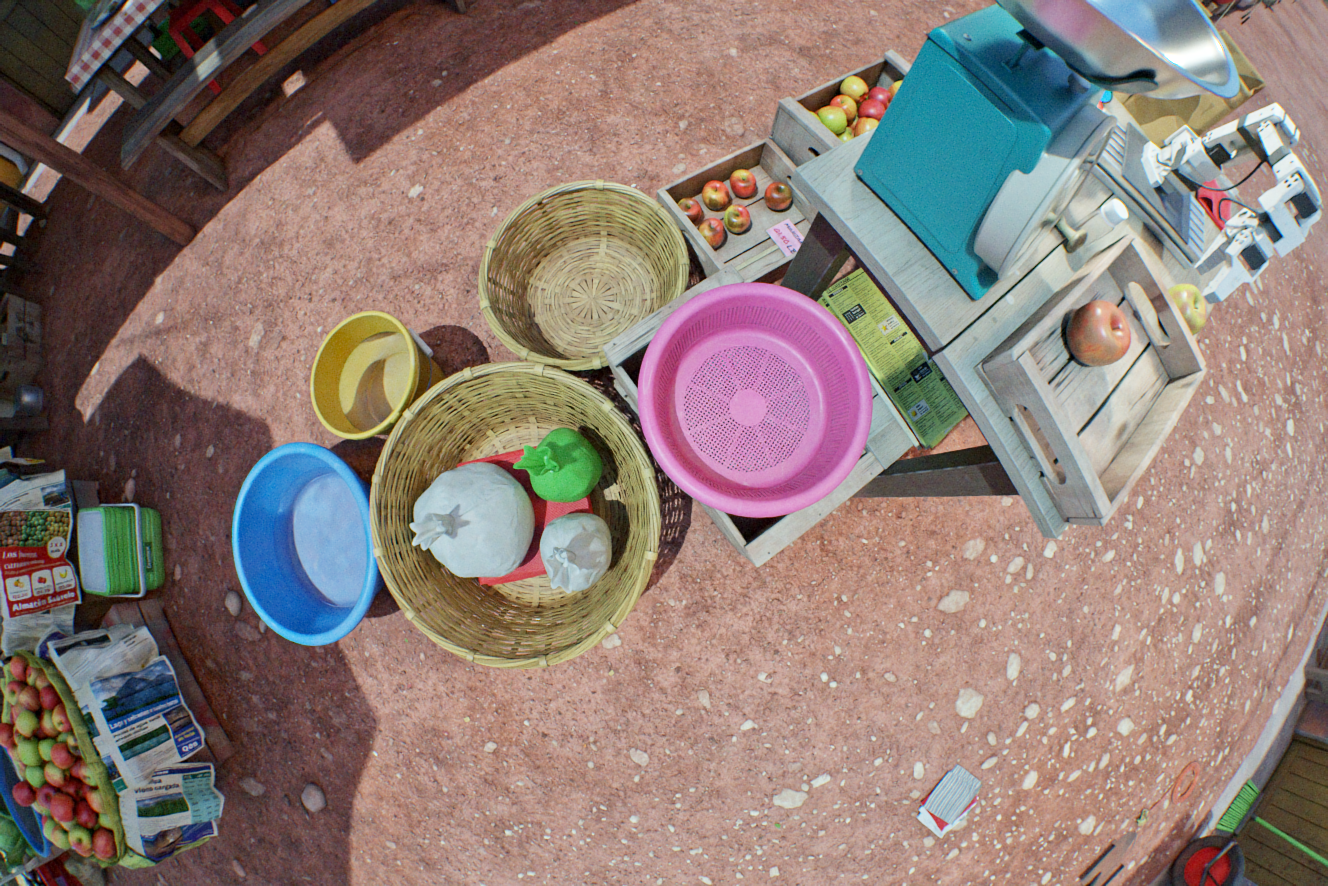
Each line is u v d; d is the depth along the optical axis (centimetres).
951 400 89.9
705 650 112.8
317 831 106.2
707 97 128.4
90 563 90.7
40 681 54.0
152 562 108.6
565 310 120.5
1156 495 115.2
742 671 112.2
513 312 112.4
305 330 121.9
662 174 125.2
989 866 103.5
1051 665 110.6
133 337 123.9
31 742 44.7
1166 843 99.2
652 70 129.9
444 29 134.0
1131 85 17.1
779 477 76.1
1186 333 39.3
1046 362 44.9
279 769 108.4
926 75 30.3
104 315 125.3
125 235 129.2
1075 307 45.6
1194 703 106.8
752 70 129.6
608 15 133.0
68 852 94.9
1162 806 101.9
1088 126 25.6
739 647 112.8
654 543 90.2
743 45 131.0
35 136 49.3
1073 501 40.9
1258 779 98.4
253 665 112.0
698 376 80.6
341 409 101.5
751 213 122.6
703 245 110.3
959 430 117.7
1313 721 90.3
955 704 109.9
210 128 109.4
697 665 112.4
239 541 95.9
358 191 126.5
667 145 126.5
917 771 108.2
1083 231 44.5
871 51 131.3
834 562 114.8
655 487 91.3
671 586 114.4
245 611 113.0
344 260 124.1
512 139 127.5
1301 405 117.6
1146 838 100.9
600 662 112.7
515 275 114.2
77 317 126.3
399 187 126.1
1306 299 123.6
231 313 123.4
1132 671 109.5
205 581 114.6
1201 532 113.1
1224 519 113.7
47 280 129.8
